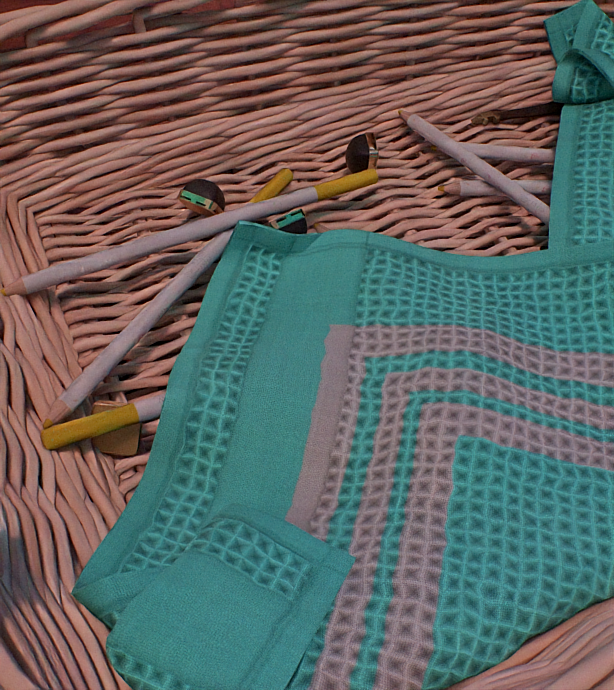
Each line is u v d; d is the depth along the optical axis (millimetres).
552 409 313
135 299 372
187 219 410
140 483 304
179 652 226
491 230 417
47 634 224
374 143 415
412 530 276
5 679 175
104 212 406
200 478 310
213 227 371
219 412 311
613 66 421
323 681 232
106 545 272
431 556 265
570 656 244
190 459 310
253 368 323
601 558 266
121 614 235
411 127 447
